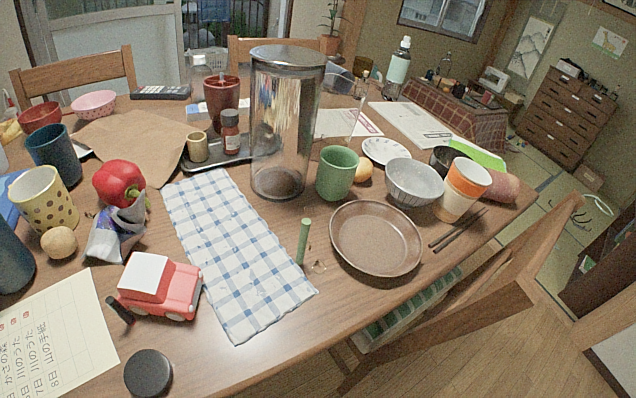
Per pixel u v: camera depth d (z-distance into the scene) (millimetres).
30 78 515
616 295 869
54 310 239
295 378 818
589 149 2471
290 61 288
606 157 2303
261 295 317
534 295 221
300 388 795
